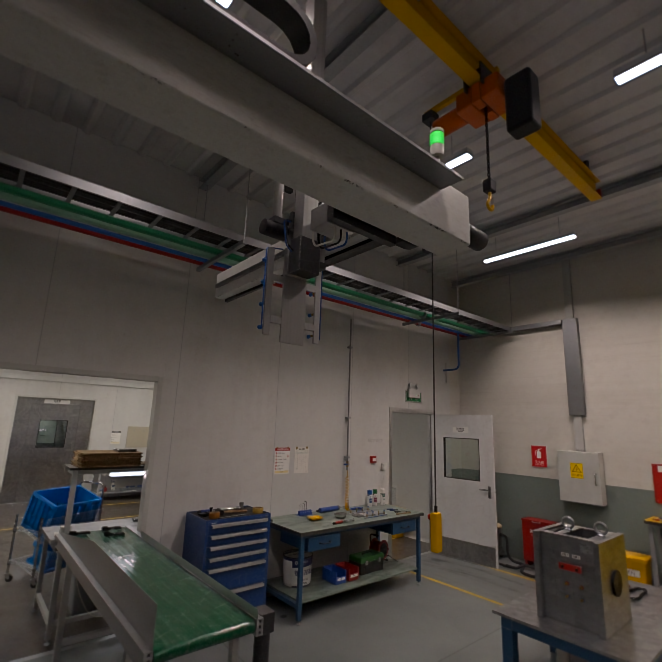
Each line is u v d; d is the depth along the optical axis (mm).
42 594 4470
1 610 4077
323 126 1278
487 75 2909
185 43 1010
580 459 5732
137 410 10653
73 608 4024
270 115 1150
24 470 9120
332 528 4355
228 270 2651
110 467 3957
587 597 2757
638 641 2616
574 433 5991
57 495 5275
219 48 1061
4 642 3514
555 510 6019
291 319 1826
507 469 6631
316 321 1915
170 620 2155
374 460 5862
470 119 3067
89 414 10047
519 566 5792
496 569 5791
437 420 6781
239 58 1088
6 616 3961
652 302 5536
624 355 5680
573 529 3107
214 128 1099
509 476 6589
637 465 5382
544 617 2906
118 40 906
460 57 2739
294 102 1214
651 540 4861
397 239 1767
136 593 2098
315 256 1829
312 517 4731
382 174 1432
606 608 2674
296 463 5079
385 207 1467
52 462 9460
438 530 2851
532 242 5500
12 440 9053
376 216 1532
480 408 7140
